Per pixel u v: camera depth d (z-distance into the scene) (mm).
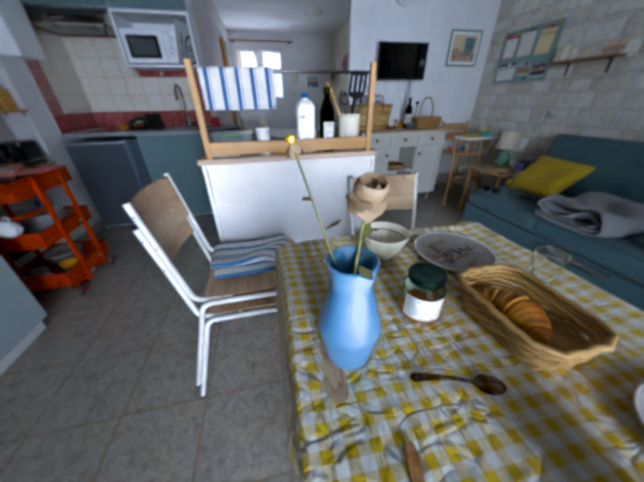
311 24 5251
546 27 2229
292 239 1340
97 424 1001
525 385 375
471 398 360
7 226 1285
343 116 1174
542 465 294
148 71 2610
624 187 1736
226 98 1009
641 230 1392
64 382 1156
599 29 1903
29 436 969
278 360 1237
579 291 550
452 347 434
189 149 2467
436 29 2611
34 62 2034
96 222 2522
